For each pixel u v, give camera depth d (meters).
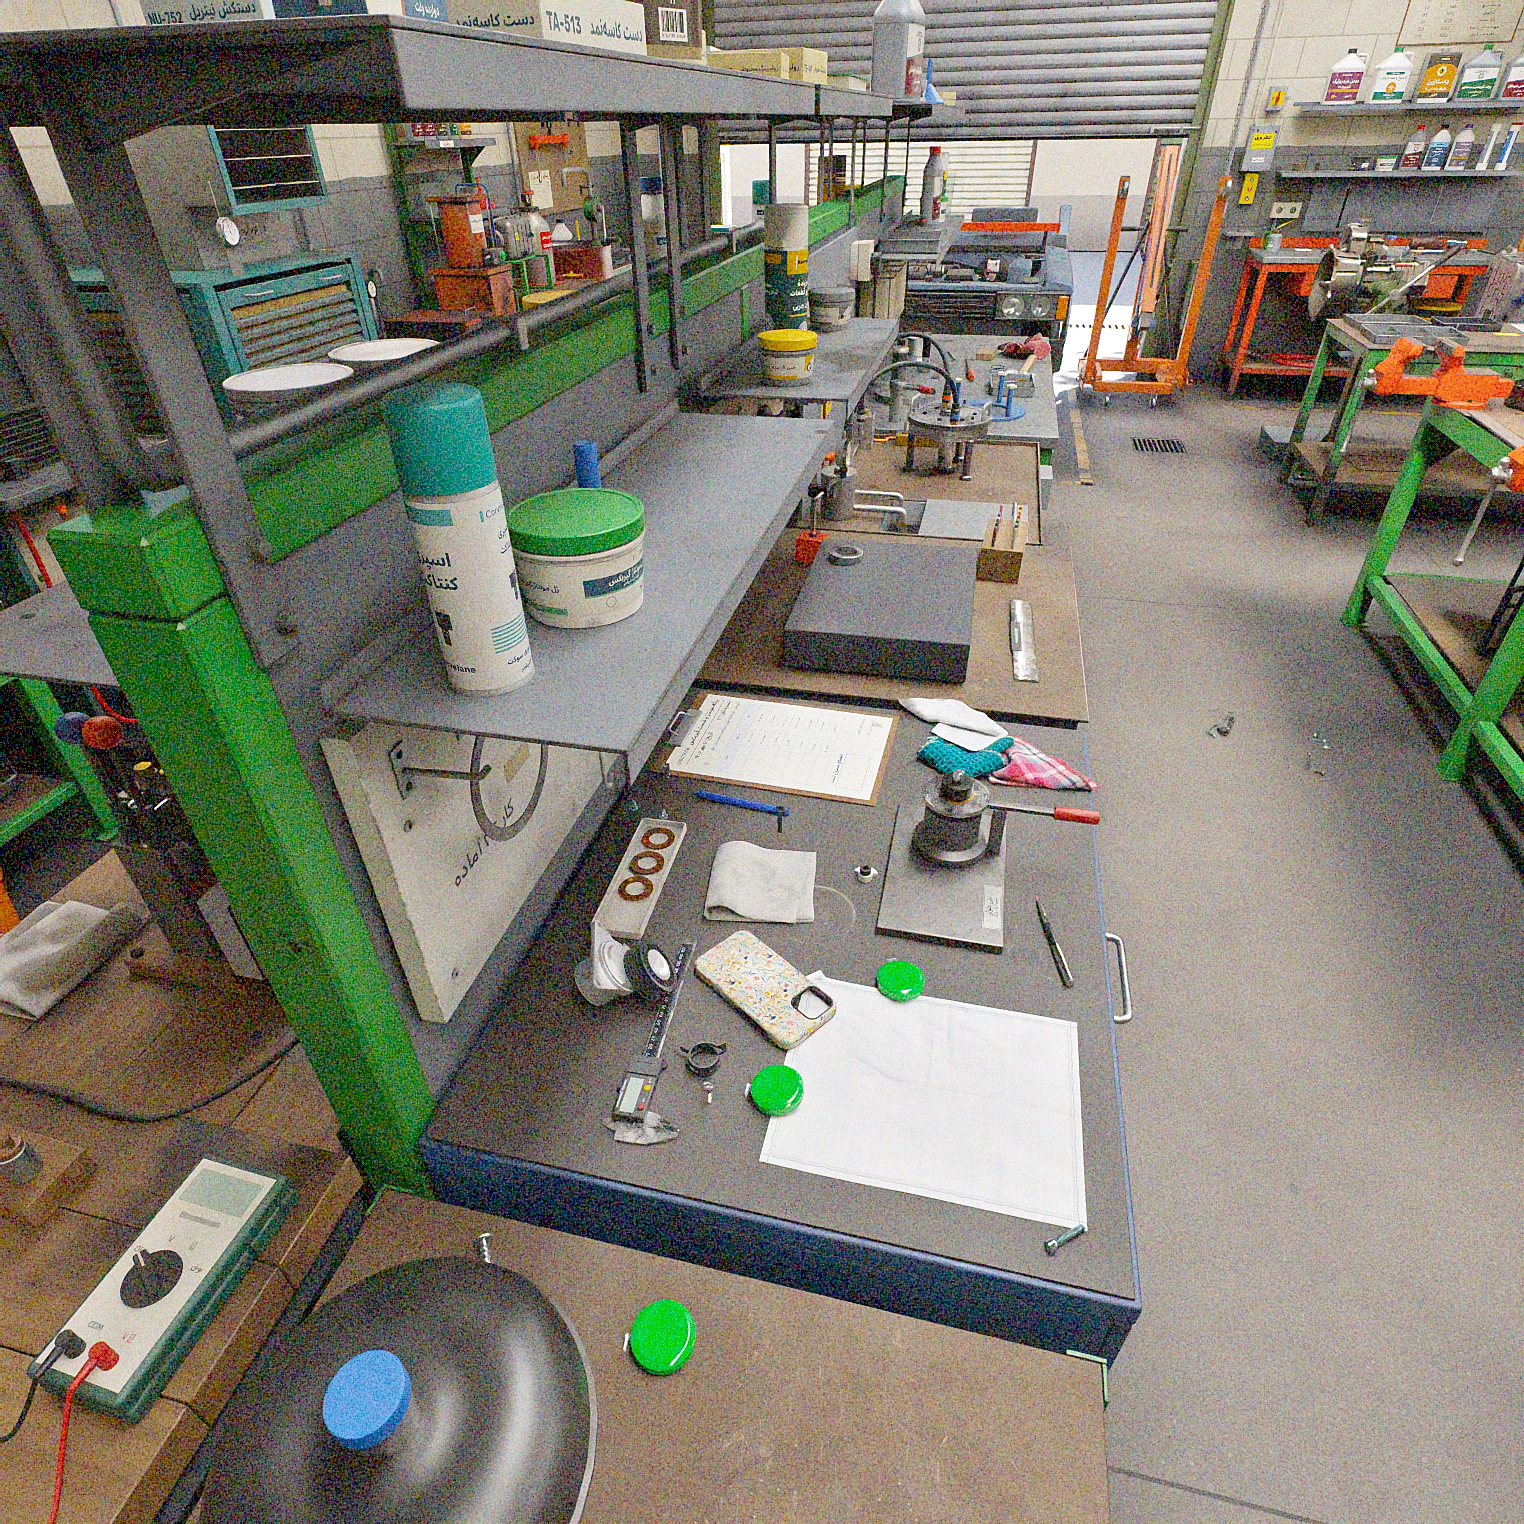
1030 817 1.177
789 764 1.276
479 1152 0.807
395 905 0.712
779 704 1.408
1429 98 5.371
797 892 1.061
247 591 0.544
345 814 0.678
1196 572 3.918
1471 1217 1.619
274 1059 0.885
